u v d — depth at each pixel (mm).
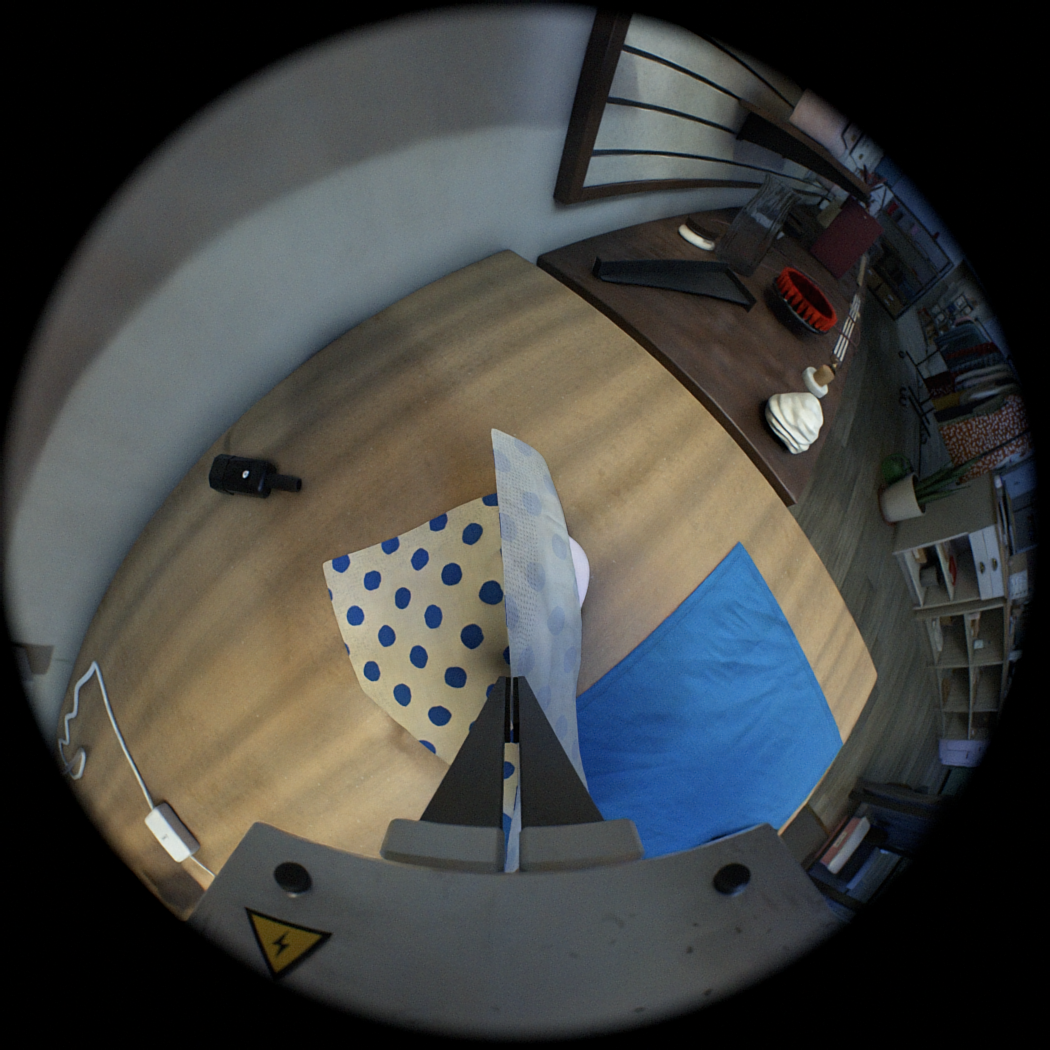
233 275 150
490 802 64
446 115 136
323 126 95
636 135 219
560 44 84
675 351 359
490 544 217
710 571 259
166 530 217
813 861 791
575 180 257
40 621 94
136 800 129
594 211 353
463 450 261
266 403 254
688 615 247
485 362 281
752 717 231
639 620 245
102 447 133
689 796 211
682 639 242
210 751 179
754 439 344
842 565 1301
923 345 2725
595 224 382
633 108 174
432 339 282
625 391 289
